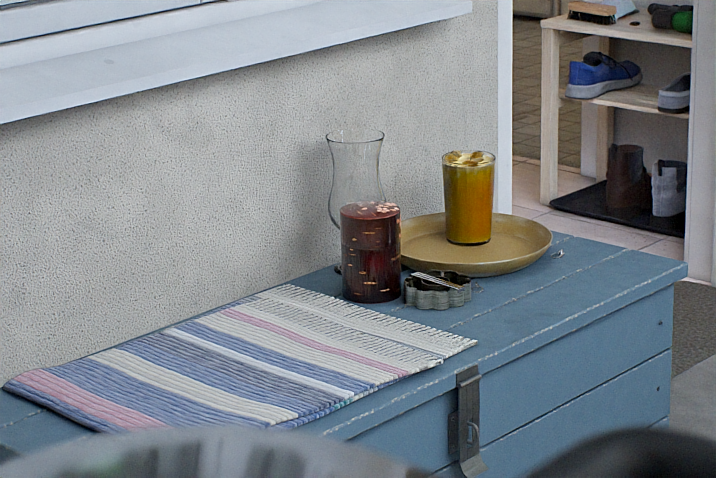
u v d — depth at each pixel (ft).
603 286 7.246
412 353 6.518
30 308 6.514
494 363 6.556
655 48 13.673
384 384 6.237
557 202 13.605
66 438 5.886
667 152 13.844
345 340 6.611
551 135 13.447
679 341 10.677
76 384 6.236
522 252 7.652
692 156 11.613
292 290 7.302
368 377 6.244
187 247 7.074
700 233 11.721
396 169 7.994
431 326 6.840
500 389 6.702
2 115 6.011
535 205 13.660
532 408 6.900
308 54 7.391
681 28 12.493
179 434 1.299
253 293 7.428
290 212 7.504
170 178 6.926
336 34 7.227
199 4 7.021
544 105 13.411
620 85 13.431
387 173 7.950
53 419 6.046
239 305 7.027
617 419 7.421
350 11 7.453
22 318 6.494
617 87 13.413
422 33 7.940
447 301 7.015
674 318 11.071
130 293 6.886
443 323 6.869
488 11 8.282
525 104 17.038
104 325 6.814
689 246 11.813
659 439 1.340
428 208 8.233
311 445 1.272
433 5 7.725
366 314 6.982
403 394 6.180
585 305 7.027
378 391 6.212
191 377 6.289
